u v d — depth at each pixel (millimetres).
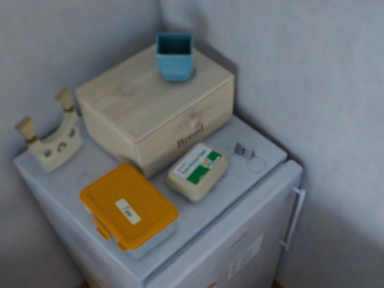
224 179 1132
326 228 1360
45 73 1025
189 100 1027
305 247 1527
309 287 1713
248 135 1216
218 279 1215
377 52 829
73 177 1080
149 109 998
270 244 1422
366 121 966
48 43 978
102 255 1073
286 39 961
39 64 996
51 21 947
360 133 1003
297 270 1686
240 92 1199
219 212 1086
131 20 1128
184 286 1036
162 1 1155
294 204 1393
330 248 1421
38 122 1103
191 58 979
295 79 1026
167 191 1093
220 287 1280
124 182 1002
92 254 1175
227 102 1147
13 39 902
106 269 1177
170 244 1023
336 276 1514
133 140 957
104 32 1085
